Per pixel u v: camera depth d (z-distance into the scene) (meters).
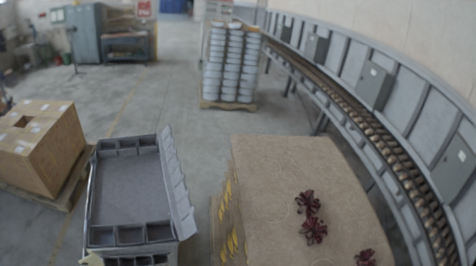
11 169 1.378
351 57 1.915
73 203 1.700
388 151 1.070
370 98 1.424
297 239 0.692
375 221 0.661
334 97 1.903
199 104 3.475
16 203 1.516
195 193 1.956
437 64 0.600
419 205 0.574
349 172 1.007
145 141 1.131
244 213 0.853
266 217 0.809
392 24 1.091
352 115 1.578
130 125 2.884
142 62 5.320
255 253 0.666
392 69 1.194
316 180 0.980
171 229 0.710
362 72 1.530
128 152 1.034
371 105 1.410
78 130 2.098
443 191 0.404
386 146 1.152
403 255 0.830
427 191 0.654
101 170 0.947
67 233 1.410
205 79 3.236
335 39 2.215
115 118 3.016
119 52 5.336
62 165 1.752
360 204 0.785
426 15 0.592
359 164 2.220
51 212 1.554
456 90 0.401
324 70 2.491
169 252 0.654
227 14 4.655
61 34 4.970
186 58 5.736
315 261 0.580
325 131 2.915
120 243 0.635
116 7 4.591
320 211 0.800
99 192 0.832
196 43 7.525
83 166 1.971
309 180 0.985
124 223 0.664
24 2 4.236
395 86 1.208
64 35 4.994
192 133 2.795
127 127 2.840
